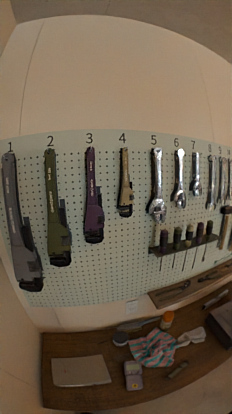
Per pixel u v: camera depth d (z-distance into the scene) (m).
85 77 0.474
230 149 0.675
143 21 0.412
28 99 0.445
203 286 0.688
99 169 0.548
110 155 0.546
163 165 0.599
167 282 0.748
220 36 0.338
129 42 0.456
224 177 0.658
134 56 0.484
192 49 0.515
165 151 0.589
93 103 0.510
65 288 0.618
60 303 0.632
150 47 0.481
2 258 0.547
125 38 0.445
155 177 0.570
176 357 0.481
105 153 0.541
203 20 0.258
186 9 0.214
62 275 0.601
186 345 0.548
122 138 0.542
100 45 0.439
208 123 0.635
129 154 0.560
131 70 0.502
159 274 0.718
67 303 0.640
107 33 0.420
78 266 0.608
